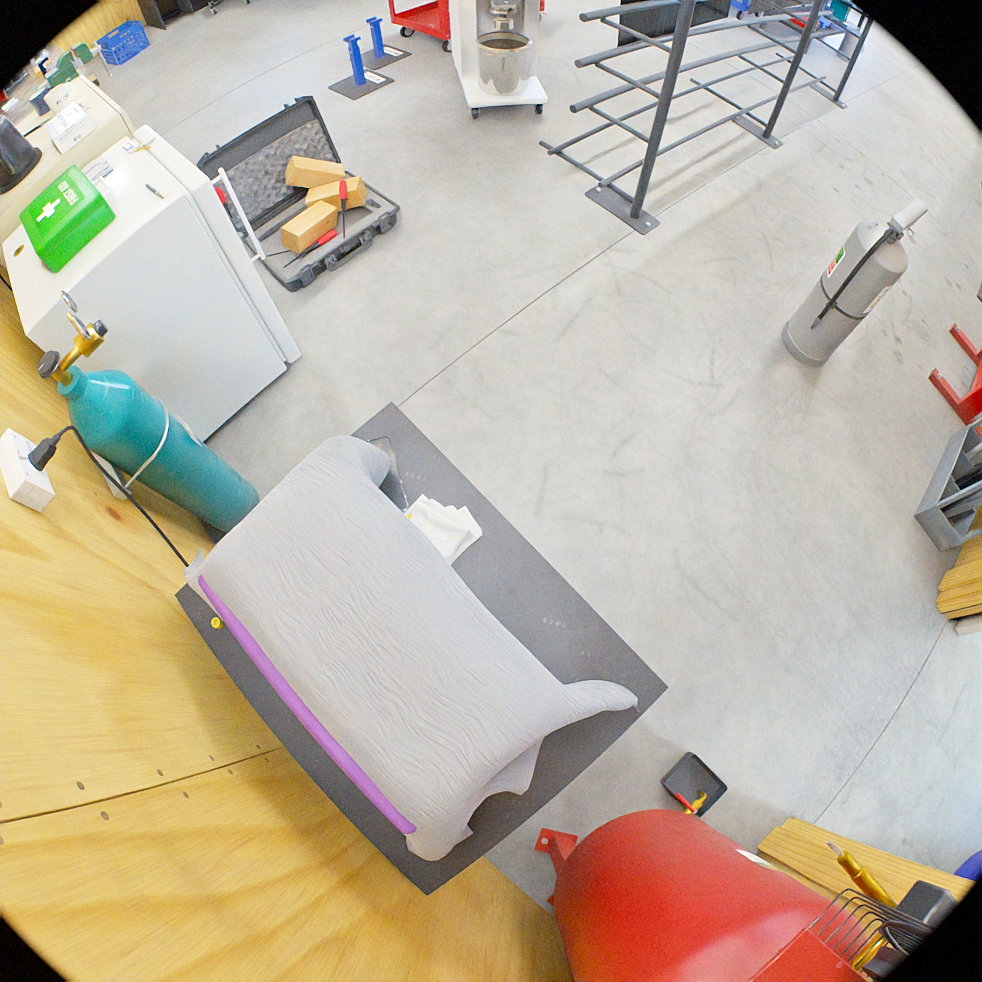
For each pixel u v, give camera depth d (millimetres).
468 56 1901
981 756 1267
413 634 626
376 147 2061
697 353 1726
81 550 728
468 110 2130
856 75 2500
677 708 1421
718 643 1467
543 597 947
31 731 362
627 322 1762
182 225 997
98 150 1038
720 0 1380
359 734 597
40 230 828
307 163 1733
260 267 1878
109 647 621
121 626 695
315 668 618
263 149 1665
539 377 1708
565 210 1915
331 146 1816
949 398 1654
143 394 976
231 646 932
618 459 1627
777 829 1273
